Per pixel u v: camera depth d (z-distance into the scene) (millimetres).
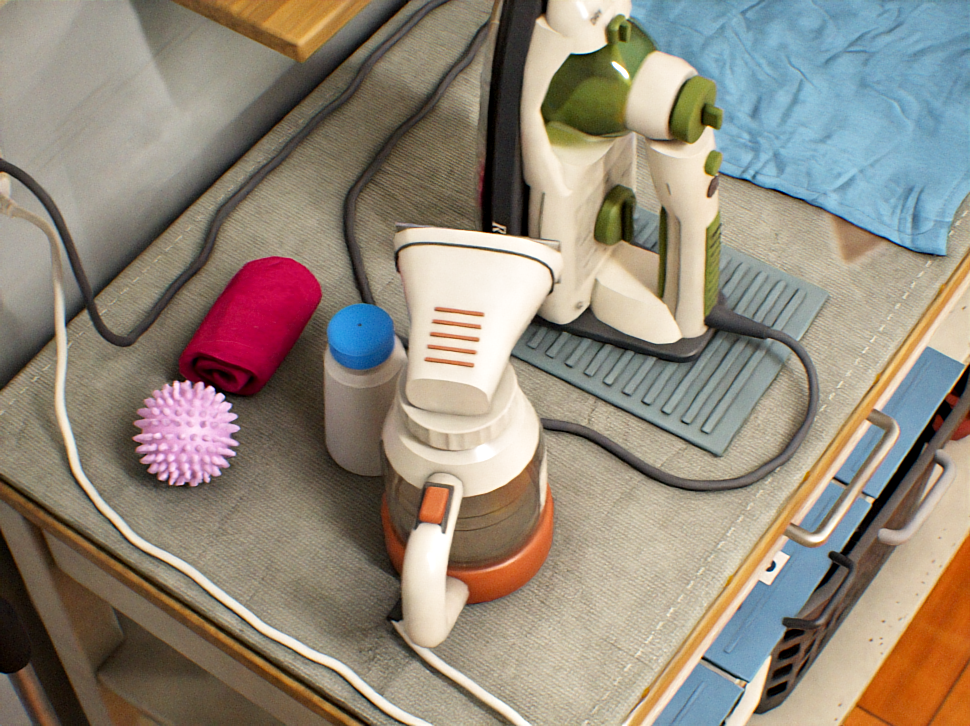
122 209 1297
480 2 1418
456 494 1021
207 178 1367
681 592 1117
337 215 1298
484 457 1025
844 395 1195
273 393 1213
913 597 2011
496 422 1012
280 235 1290
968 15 1393
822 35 1380
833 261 1259
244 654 1122
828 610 1403
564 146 1112
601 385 1202
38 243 1235
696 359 1211
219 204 1309
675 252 1152
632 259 1218
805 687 1955
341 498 1165
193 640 1220
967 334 1571
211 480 1176
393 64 1382
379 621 1114
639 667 1090
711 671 1392
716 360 1210
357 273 1260
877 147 1316
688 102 1051
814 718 1934
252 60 1342
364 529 1151
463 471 1025
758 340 1218
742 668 1392
